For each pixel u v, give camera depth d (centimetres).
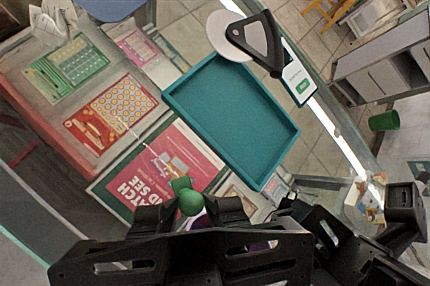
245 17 27.1
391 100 144.8
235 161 25.0
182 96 23.4
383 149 176.8
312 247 9.6
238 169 23.5
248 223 11.2
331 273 13.9
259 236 8.9
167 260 8.2
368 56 133.2
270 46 27.5
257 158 26.3
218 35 24.8
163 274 8.2
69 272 7.5
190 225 21.2
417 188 14.1
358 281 11.5
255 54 26.1
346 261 13.7
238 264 8.9
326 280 14.9
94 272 7.7
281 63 27.1
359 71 136.7
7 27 16.9
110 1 21.8
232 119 25.6
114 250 7.8
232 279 9.0
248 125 26.5
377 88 140.1
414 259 22.1
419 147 143.9
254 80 26.5
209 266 8.4
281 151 27.1
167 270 8.2
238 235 8.7
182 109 21.8
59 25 18.0
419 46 96.1
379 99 147.5
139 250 8.0
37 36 16.9
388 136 182.9
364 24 182.8
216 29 24.8
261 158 26.6
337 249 14.9
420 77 119.4
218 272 8.1
